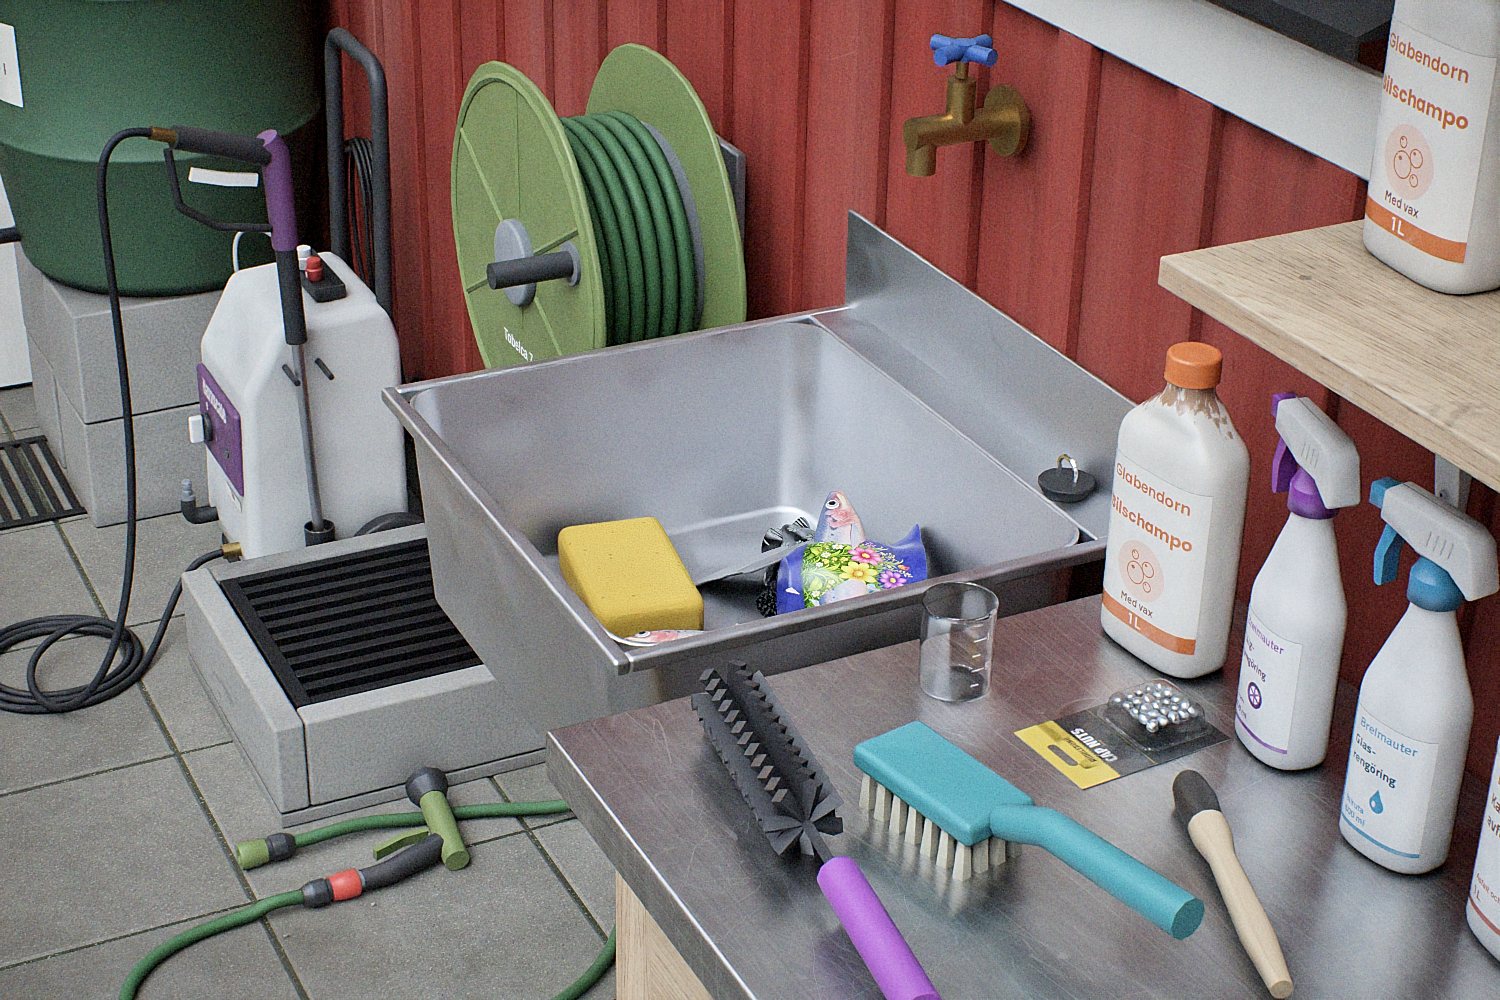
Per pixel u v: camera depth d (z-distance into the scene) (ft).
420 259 11.902
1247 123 5.946
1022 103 6.737
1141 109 6.333
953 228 7.227
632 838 5.294
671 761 5.558
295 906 9.777
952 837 5.194
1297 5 5.479
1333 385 4.717
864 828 5.340
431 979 9.390
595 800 5.434
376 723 10.220
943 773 5.265
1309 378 5.848
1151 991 4.865
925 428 7.235
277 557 11.277
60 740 10.791
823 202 8.048
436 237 11.761
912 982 4.669
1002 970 4.915
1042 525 6.736
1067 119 6.569
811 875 5.186
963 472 7.075
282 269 10.808
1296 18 5.462
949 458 7.135
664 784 5.476
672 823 5.344
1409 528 4.990
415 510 12.761
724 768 5.537
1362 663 5.951
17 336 13.820
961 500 7.107
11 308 13.734
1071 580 7.102
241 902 9.801
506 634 6.846
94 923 9.655
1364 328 4.836
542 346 8.319
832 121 7.881
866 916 4.850
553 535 7.675
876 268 7.659
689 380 7.689
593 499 7.692
